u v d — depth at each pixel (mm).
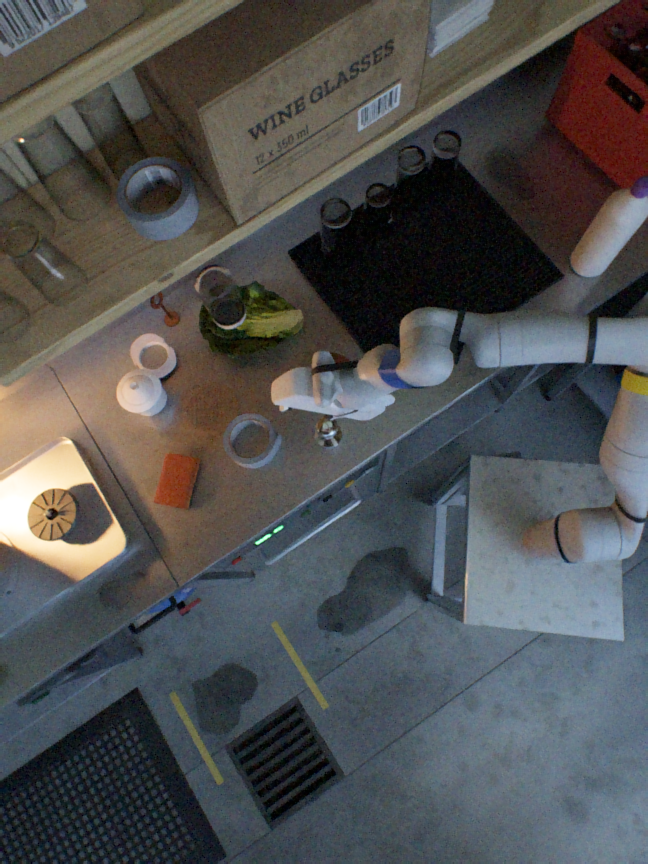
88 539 1143
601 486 1243
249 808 1815
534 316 678
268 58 624
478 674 1859
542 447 2024
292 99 677
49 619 1117
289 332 1186
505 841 1739
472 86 855
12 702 1100
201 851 1791
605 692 1817
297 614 1950
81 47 495
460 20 834
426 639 1898
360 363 802
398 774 1806
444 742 1818
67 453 1192
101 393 1227
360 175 1310
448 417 1953
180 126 737
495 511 1247
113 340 1256
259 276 1266
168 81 646
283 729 1973
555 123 1279
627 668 1829
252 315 1180
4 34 451
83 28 483
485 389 1968
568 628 1178
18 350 795
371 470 1241
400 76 757
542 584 1203
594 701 1813
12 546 1149
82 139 854
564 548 980
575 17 862
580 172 1268
